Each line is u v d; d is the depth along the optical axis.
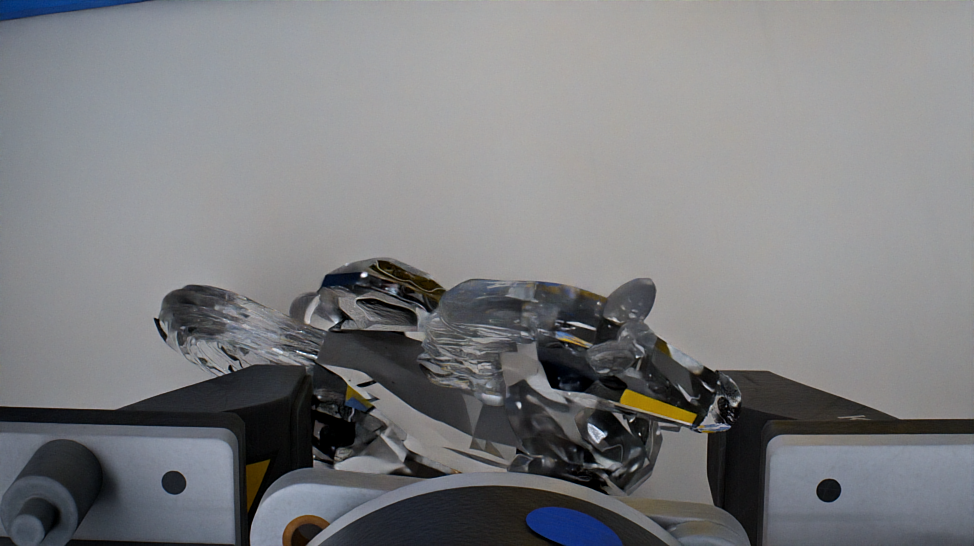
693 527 0.196
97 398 0.353
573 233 0.373
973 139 0.387
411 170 0.377
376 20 0.392
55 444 0.211
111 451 0.213
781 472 0.216
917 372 0.364
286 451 0.270
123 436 0.213
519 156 0.380
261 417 0.264
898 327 0.368
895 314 0.369
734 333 0.366
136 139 0.377
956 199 0.381
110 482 0.214
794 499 0.216
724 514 0.201
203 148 0.377
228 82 0.384
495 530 0.175
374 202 0.374
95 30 0.387
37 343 0.357
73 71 0.383
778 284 0.371
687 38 0.394
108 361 0.356
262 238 0.369
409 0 0.394
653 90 0.388
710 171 0.381
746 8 0.398
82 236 0.367
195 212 0.371
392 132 0.381
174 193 0.372
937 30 0.398
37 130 0.377
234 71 0.385
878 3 0.400
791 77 0.391
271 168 0.376
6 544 0.212
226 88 0.383
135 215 0.370
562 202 0.376
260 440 0.264
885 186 0.381
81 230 0.368
